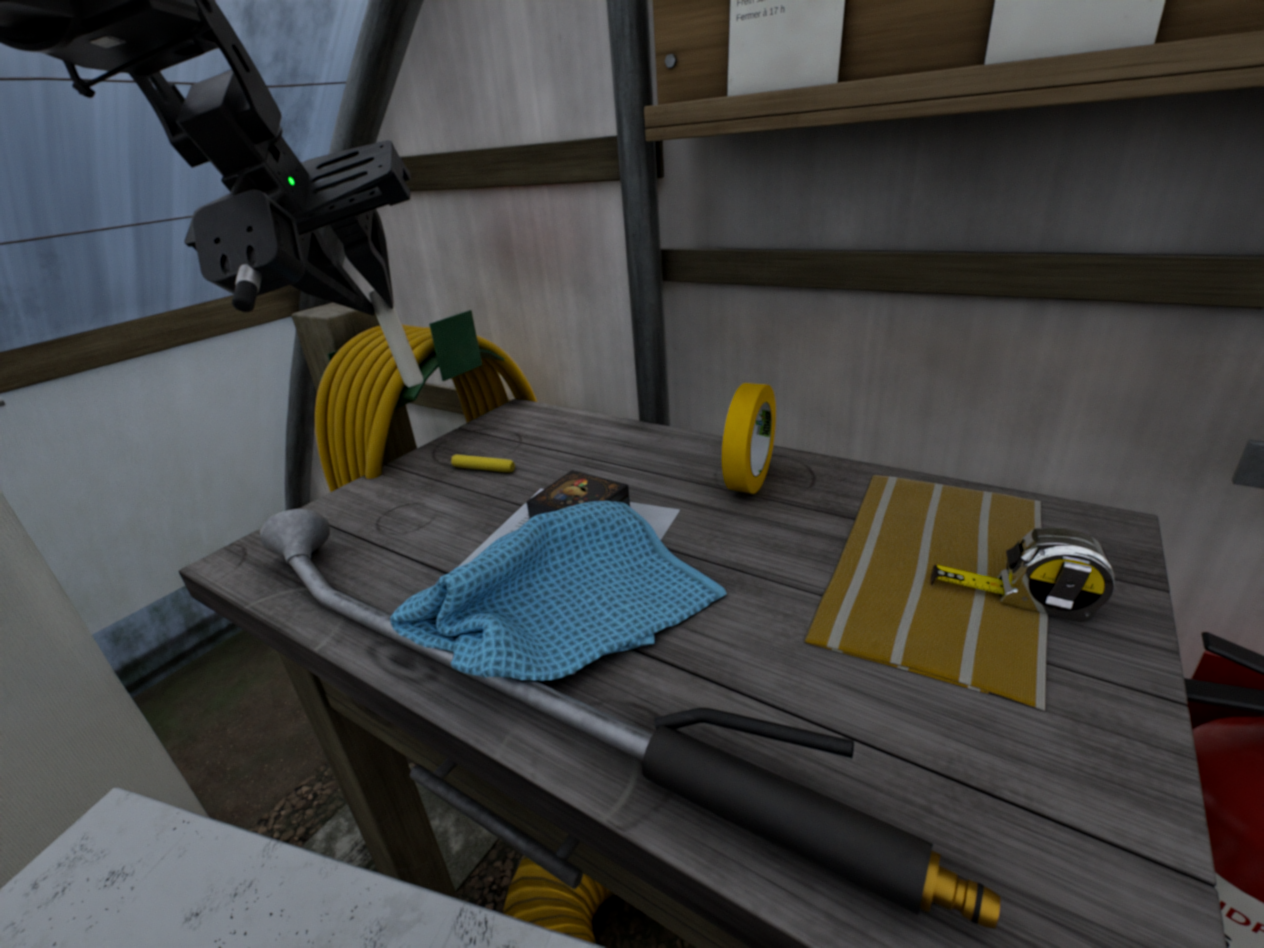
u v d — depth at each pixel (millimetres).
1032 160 554
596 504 563
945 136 580
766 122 576
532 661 431
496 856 1202
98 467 1151
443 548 613
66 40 256
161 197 848
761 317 755
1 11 231
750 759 380
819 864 312
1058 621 462
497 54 797
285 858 345
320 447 840
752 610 499
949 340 654
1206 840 319
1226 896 523
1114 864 312
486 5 777
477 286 995
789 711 410
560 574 523
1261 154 479
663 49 624
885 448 744
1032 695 404
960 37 497
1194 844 317
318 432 834
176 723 1563
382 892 325
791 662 447
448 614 448
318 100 903
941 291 629
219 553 637
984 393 658
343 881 331
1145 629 448
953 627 461
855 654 445
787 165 665
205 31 306
